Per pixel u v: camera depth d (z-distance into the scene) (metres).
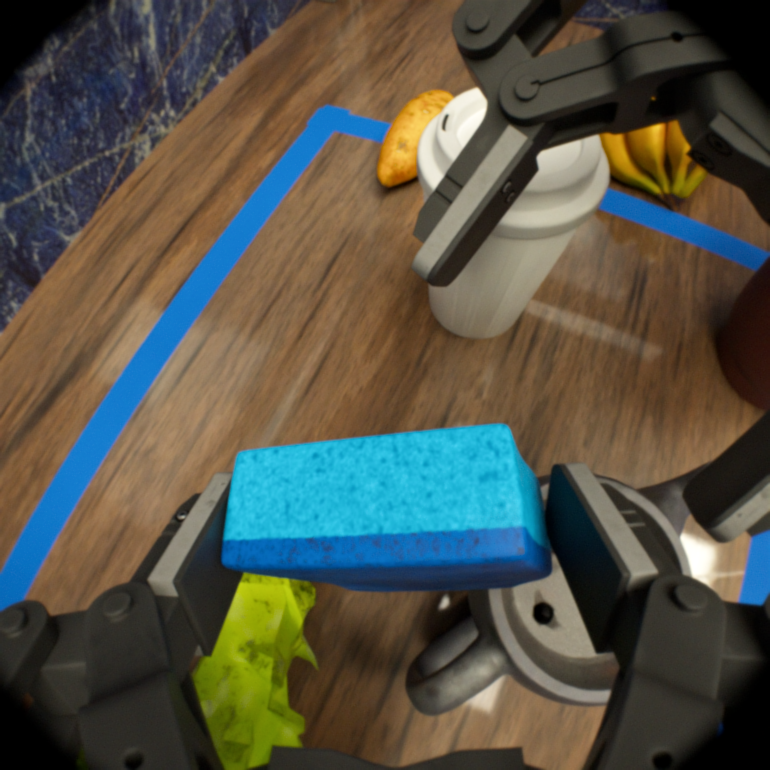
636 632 0.064
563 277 0.308
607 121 0.091
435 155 0.189
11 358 0.308
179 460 0.270
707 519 0.085
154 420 0.281
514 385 0.278
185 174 0.373
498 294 0.233
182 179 0.371
